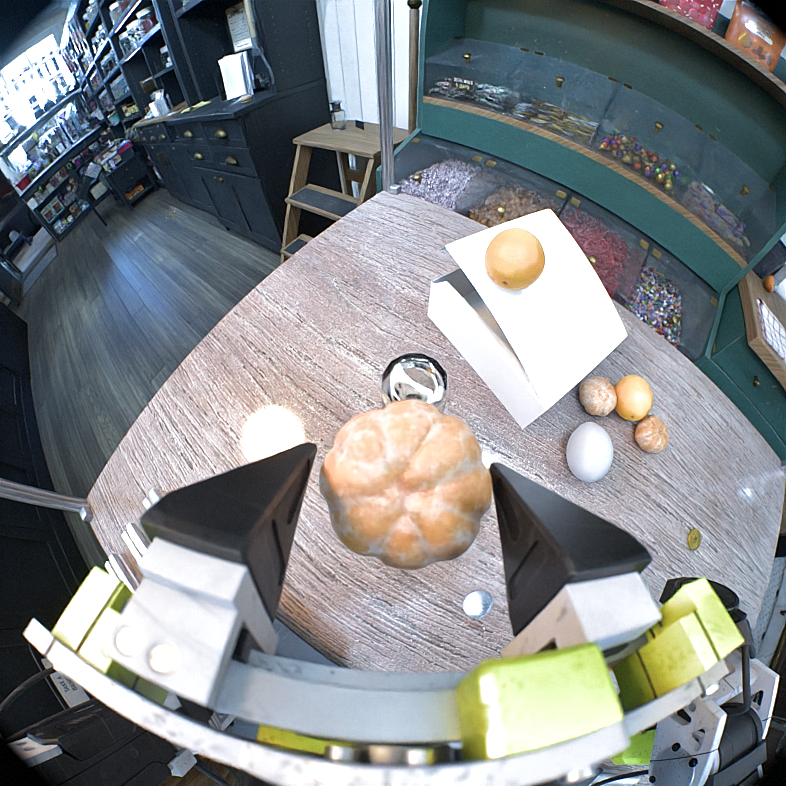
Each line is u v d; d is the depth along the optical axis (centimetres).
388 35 27.1
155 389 127.2
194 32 54.7
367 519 8.4
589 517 7.0
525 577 6.8
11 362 111.2
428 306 43.4
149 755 5.4
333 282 48.3
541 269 27.1
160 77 82.6
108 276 167.9
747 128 21.9
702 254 47.5
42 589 51.7
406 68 69.5
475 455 9.2
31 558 56.5
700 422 38.3
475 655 27.4
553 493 8.5
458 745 19.8
